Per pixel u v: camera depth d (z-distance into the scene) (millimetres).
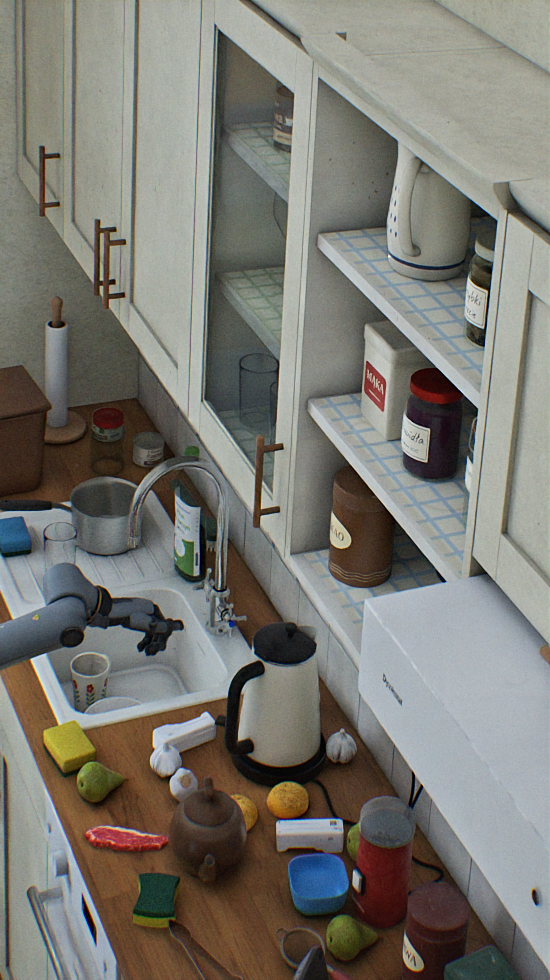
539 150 2090
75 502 3750
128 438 4142
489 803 1769
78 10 3394
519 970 2728
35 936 3423
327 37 2323
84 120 3433
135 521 3291
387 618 1981
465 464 2392
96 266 3287
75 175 3534
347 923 2716
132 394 4322
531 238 1860
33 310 4116
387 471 2356
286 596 3507
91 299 4174
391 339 2412
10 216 4002
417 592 2033
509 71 2373
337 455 2587
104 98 3292
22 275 4070
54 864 3039
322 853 2940
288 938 2761
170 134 2955
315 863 2869
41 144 3761
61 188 3615
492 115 2194
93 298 4175
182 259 2939
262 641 3054
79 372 4232
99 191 3386
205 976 2675
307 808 3037
